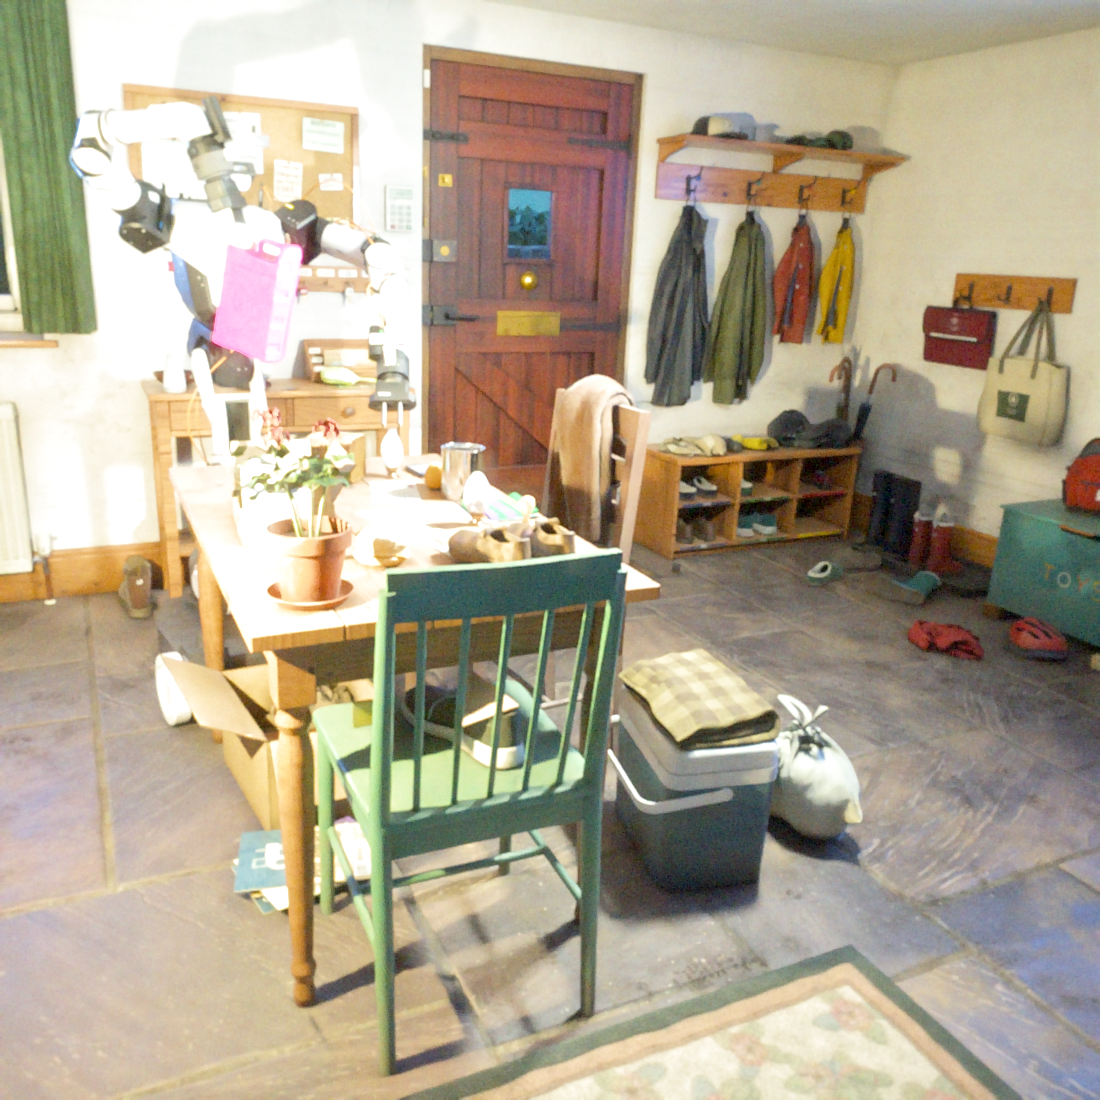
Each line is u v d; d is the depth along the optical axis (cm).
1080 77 380.3
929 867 224.0
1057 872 224.4
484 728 168.6
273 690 156.1
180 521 379.1
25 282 327.1
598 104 407.7
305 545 151.1
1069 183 388.4
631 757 225.8
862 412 482.4
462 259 403.6
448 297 403.2
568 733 160.1
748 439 452.6
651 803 201.6
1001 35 391.9
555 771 168.7
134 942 189.4
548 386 437.2
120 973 181.4
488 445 432.6
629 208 427.2
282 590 157.3
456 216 395.1
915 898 212.9
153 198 252.1
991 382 415.4
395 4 360.0
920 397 466.5
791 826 238.0
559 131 403.7
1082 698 317.0
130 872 209.9
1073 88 383.3
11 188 318.1
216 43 338.6
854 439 490.7
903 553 447.6
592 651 178.7
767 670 328.1
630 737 225.7
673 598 393.5
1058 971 192.4
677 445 444.2
